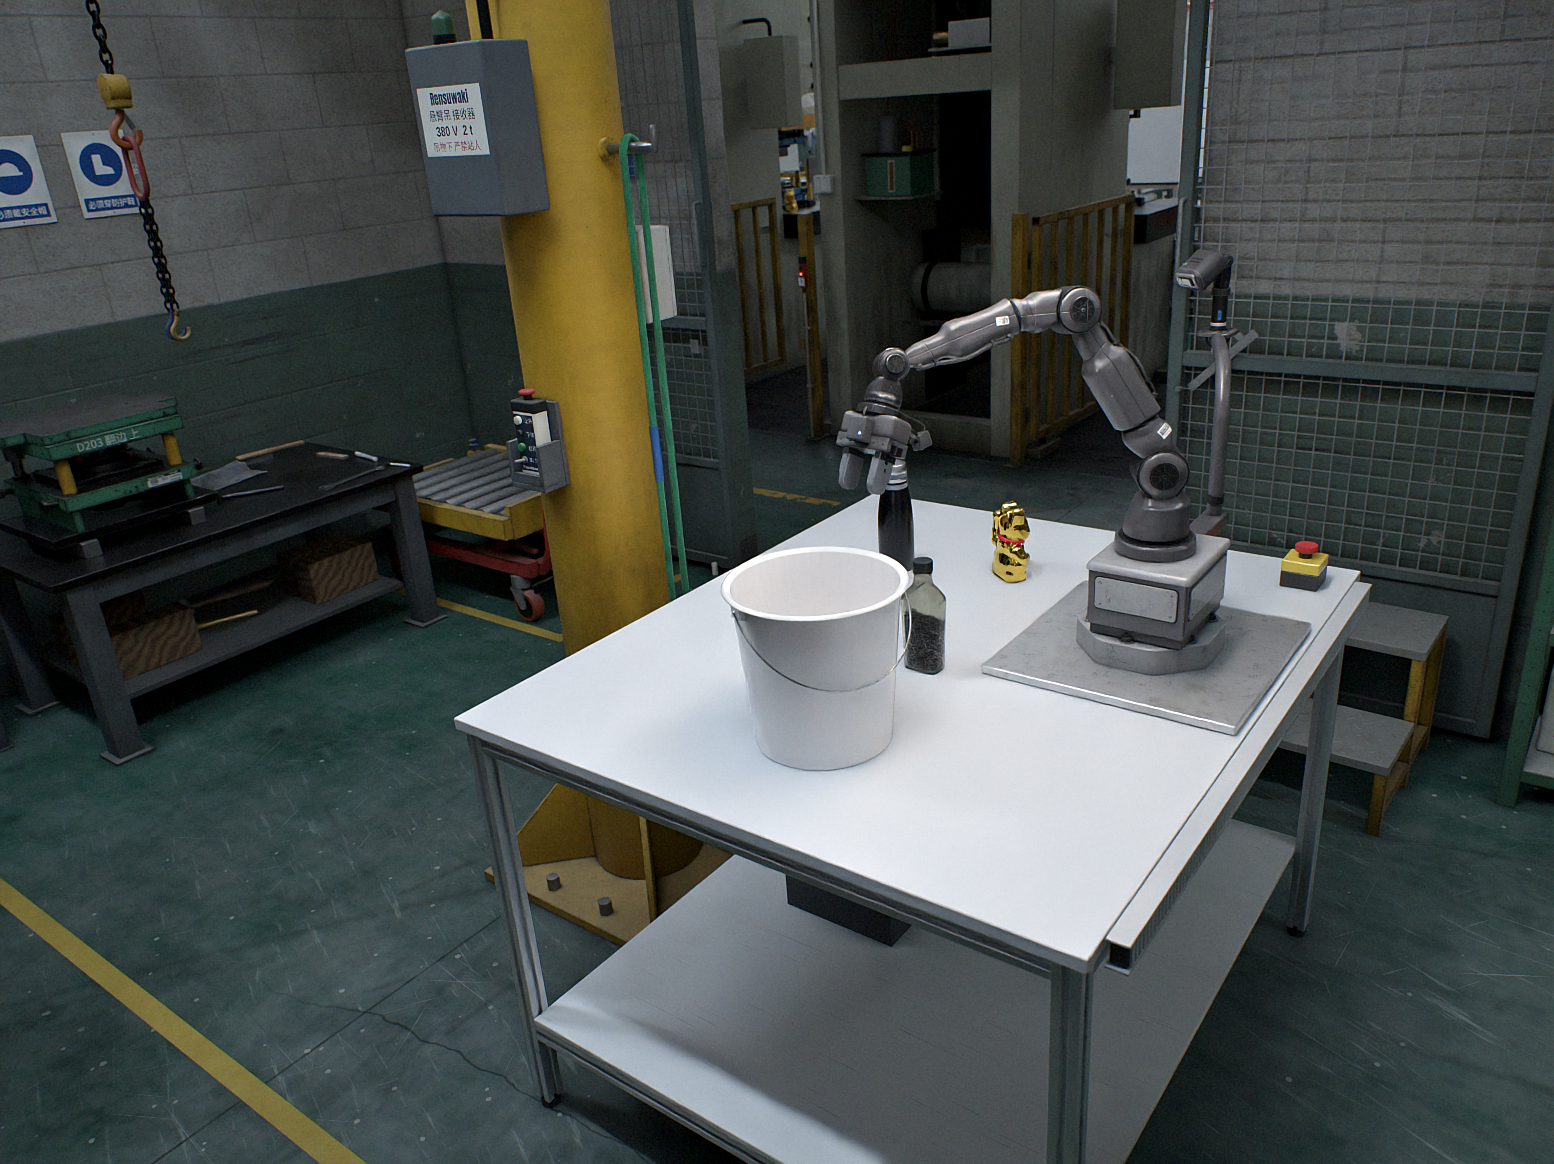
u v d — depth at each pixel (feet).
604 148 7.471
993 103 17.847
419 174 16.795
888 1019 6.990
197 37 14.053
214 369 14.942
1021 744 5.807
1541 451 9.574
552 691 6.675
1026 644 6.710
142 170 11.681
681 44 13.246
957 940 4.773
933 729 5.999
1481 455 10.066
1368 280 10.121
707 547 15.899
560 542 8.500
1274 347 10.777
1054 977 4.528
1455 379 9.766
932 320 21.673
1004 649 6.669
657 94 13.770
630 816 9.276
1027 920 4.588
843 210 20.097
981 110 21.287
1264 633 6.640
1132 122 32.841
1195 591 6.101
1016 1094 6.410
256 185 14.945
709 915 7.994
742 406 15.310
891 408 5.679
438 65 7.016
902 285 22.035
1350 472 10.757
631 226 7.510
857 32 19.503
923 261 22.473
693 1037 6.959
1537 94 8.982
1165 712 5.922
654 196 14.569
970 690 6.359
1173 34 18.911
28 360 13.234
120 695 11.946
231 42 14.379
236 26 14.392
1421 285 9.894
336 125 15.659
